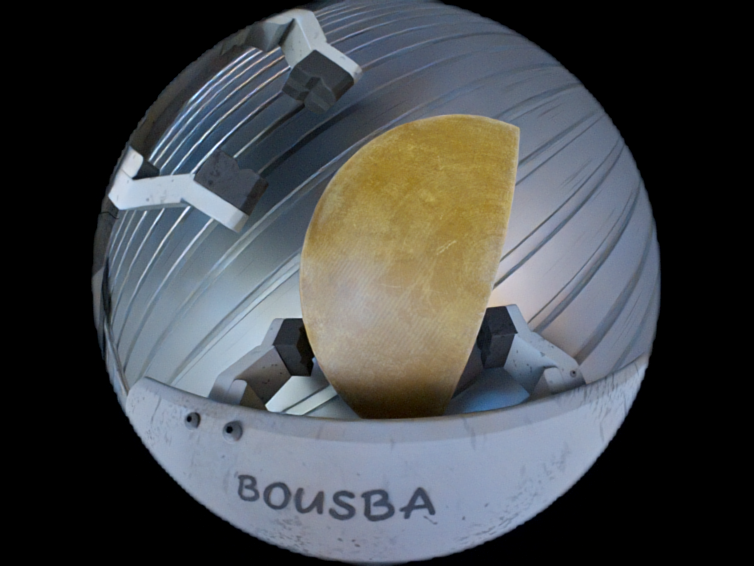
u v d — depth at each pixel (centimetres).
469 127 9.0
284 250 16.2
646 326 10.4
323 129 17.7
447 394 7.8
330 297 8.7
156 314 18.6
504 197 8.4
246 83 20.6
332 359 8.5
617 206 12.1
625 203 11.9
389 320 8.3
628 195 11.8
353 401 8.2
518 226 13.7
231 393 6.6
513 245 13.7
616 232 13.1
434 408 7.8
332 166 16.8
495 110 14.7
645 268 11.0
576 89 14.3
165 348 17.9
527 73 14.4
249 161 17.9
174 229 19.5
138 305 19.6
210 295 17.2
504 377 13.0
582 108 13.1
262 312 16.1
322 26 20.1
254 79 19.9
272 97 18.7
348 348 8.4
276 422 5.1
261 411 5.5
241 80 20.6
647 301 10.7
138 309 19.6
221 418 5.1
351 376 8.3
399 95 16.1
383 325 8.4
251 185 5.4
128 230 22.1
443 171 8.8
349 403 8.2
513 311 8.5
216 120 20.0
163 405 5.1
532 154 14.0
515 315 8.3
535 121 14.0
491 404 12.9
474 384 13.4
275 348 8.5
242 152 18.6
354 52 18.4
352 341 8.4
